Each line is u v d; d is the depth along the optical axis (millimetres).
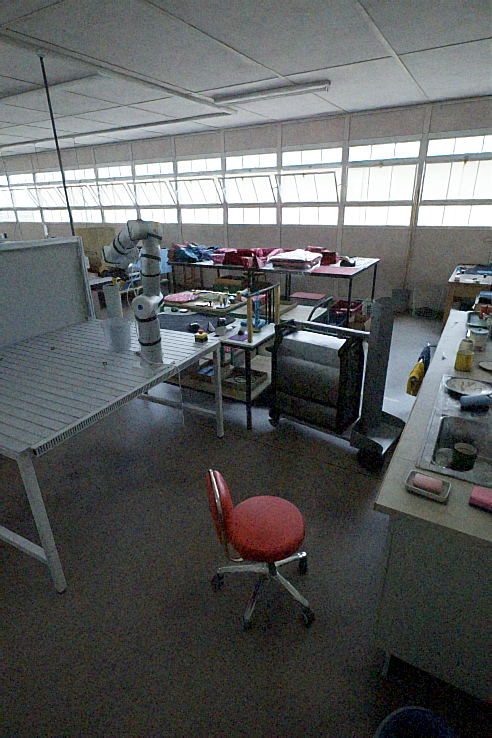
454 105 5528
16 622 1807
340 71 4171
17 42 3200
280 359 3076
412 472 1308
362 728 1420
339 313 5947
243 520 1771
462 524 1120
